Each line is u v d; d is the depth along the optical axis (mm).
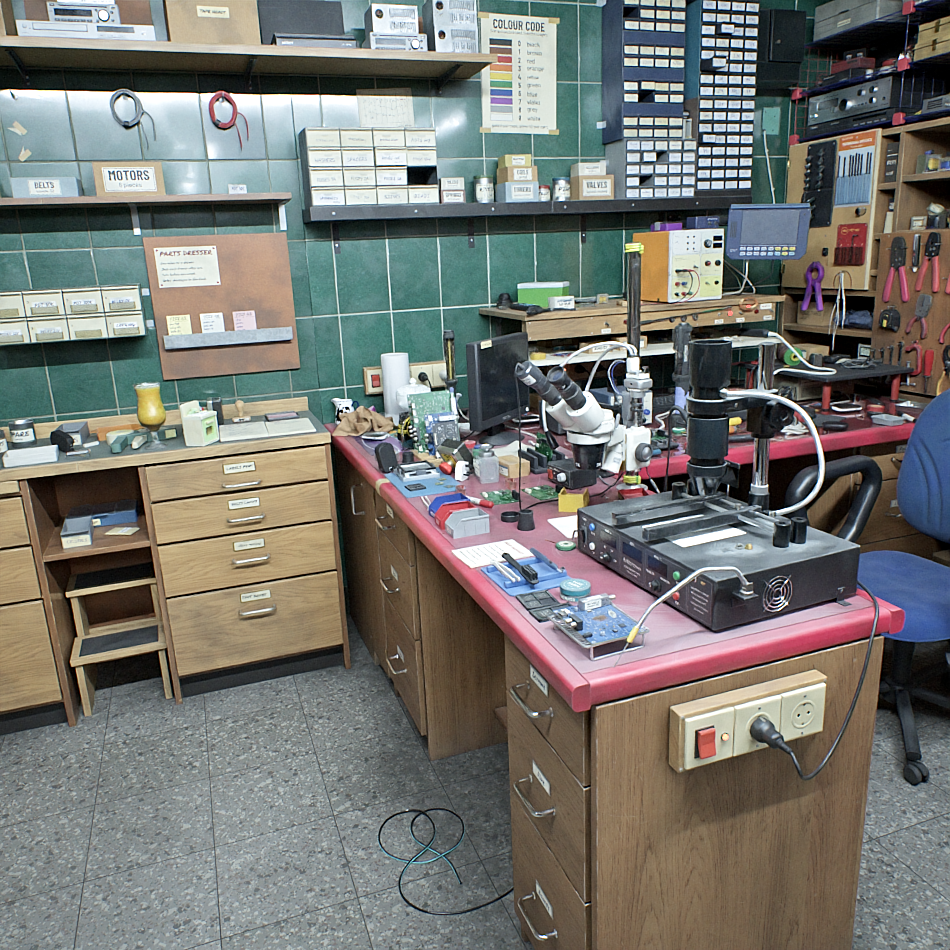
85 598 2902
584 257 3252
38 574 2419
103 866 1958
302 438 2575
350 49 2508
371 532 2586
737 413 2761
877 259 3118
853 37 3200
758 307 3062
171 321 2768
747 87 3134
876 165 3011
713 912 1358
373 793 2179
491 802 2122
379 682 2745
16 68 2469
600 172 3051
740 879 1361
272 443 2546
